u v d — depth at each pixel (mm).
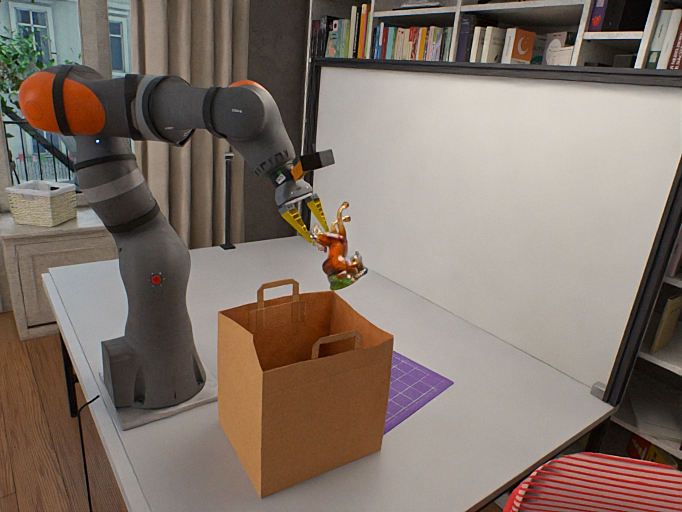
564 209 1544
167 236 1190
